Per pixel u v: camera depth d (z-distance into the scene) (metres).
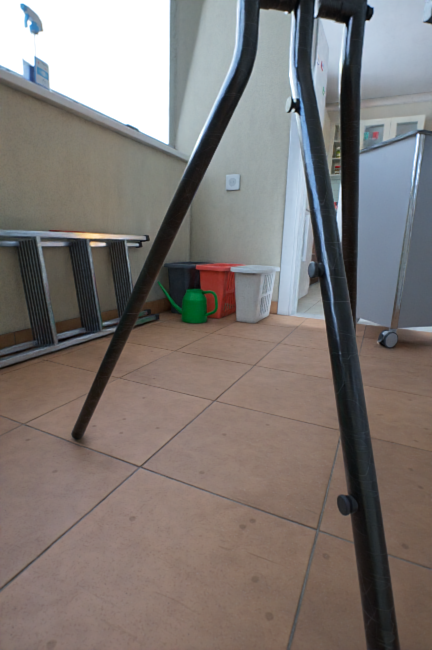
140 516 0.543
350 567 0.465
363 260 1.655
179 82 2.191
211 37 2.052
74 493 0.587
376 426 0.845
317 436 0.793
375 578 0.267
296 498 0.593
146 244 1.947
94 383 0.652
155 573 0.448
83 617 0.390
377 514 0.278
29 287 1.262
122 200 1.726
